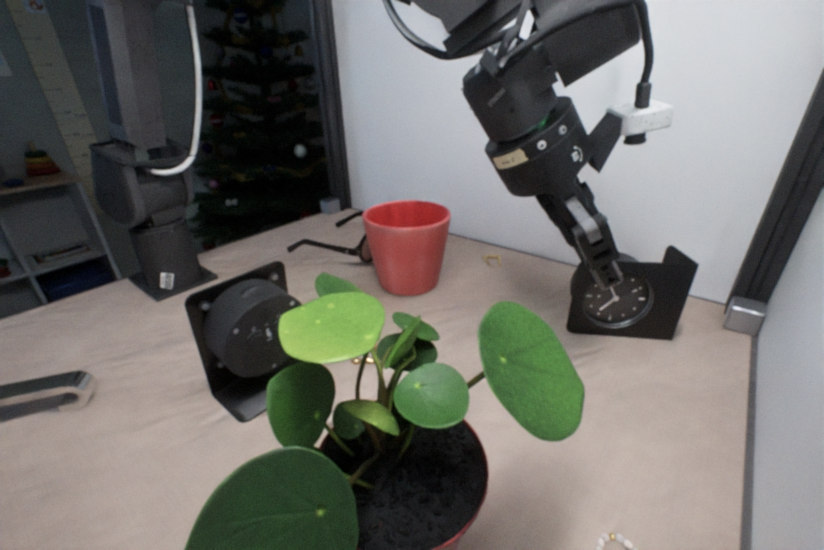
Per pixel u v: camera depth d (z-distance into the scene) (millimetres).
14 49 1653
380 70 629
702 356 365
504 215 584
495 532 230
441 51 287
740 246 416
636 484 254
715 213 419
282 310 312
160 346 399
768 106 364
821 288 254
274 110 1704
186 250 496
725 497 245
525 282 501
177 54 2119
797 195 357
